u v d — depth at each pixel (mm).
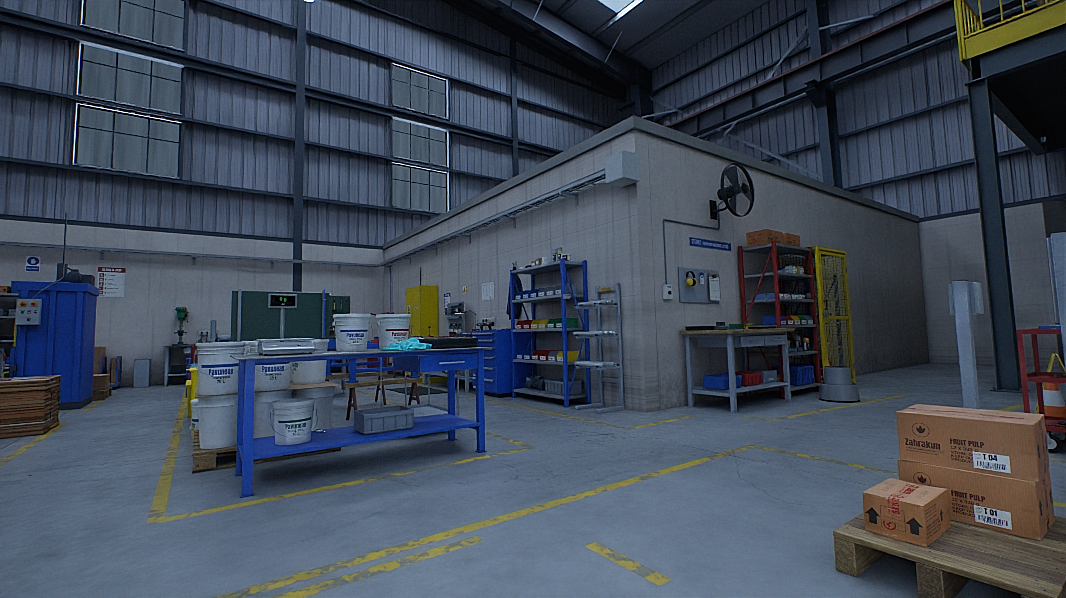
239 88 11213
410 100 13707
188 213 10476
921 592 1543
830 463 3109
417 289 9617
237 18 11300
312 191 11979
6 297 8605
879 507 1721
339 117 12537
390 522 2309
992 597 1554
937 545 1624
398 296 11707
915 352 10144
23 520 2433
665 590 1650
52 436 4609
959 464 1812
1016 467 1689
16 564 1948
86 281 7019
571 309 6252
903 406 5153
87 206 9491
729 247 6347
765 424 4396
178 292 10080
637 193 5370
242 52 11307
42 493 2866
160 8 10456
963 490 1799
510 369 6738
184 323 9819
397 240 11755
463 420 3745
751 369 6434
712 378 5280
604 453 3506
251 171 11226
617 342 5475
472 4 14821
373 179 12910
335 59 12563
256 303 7126
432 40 14275
